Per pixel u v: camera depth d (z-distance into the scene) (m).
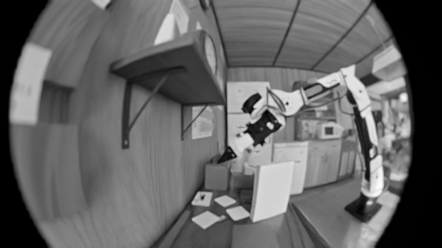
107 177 0.147
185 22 0.422
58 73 0.051
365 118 0.158
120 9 0.130
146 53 0.131
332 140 1.522
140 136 0.240
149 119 0.271
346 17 0.458
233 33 1.436
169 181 0.343
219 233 0.271
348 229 0.104
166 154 0.339
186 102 0.414
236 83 1.726
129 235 0.152
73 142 0.069
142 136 0.247
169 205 0.325
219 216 0.357
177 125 0.411
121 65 0.142
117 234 0.126
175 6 0.322
